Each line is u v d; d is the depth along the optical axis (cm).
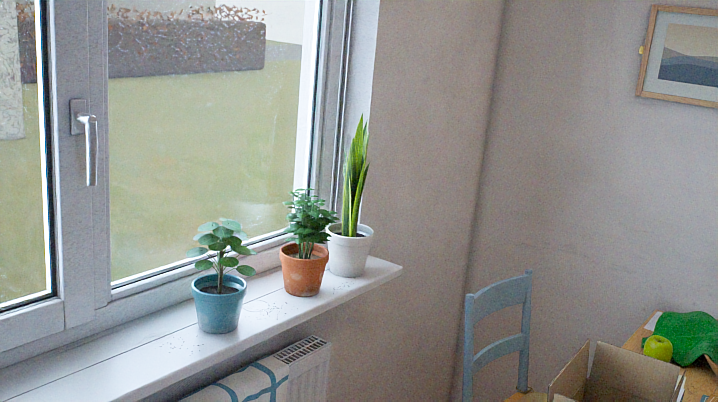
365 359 230.6
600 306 248.0
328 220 179.0
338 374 219.5
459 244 266.2
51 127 135.0
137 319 163.0
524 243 260.9
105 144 146.6
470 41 235.8
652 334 214.2
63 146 135.5
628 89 229.0
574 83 239.2
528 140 252.7
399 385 254.6
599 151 238.3
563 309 256.5
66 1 129.0
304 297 182.1
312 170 205.5
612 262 242.6
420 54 213.2
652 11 218.7
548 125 247.3
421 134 224.8
